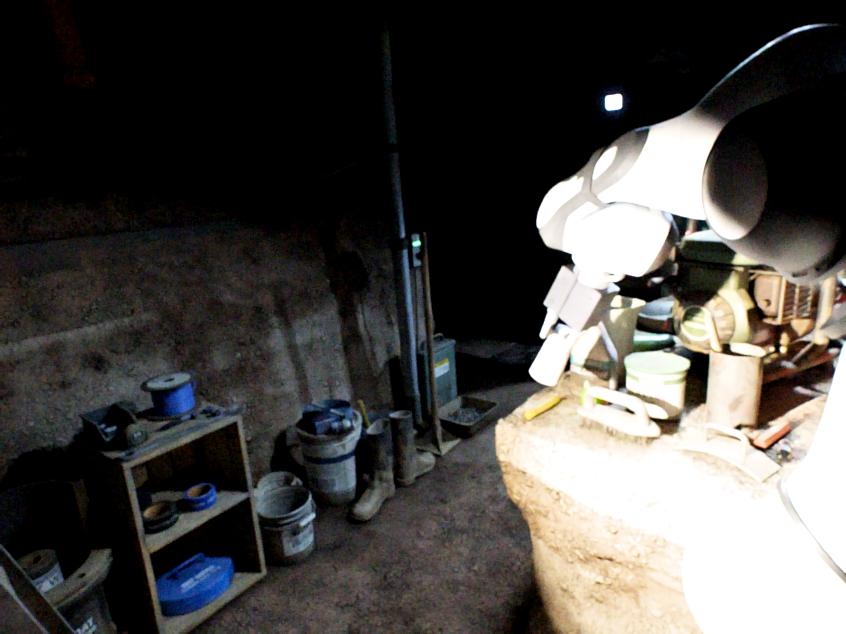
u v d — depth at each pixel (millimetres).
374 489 2488
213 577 1984
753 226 344
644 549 959
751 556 410
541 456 1075
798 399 1165
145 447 1699
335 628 1859
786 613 390
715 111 450
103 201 2162
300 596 2011
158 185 2354
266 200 2687
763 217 334
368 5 4988
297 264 2733
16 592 1439
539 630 1234
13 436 1875
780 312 1144
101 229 2104
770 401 1166
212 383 2401
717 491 878
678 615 977
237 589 2002
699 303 1224
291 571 2141
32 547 1758
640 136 555
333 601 1975
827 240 322
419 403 3185
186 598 1901
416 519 2398
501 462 1146
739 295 1181
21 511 1725
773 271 1152
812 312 1252
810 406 1132
